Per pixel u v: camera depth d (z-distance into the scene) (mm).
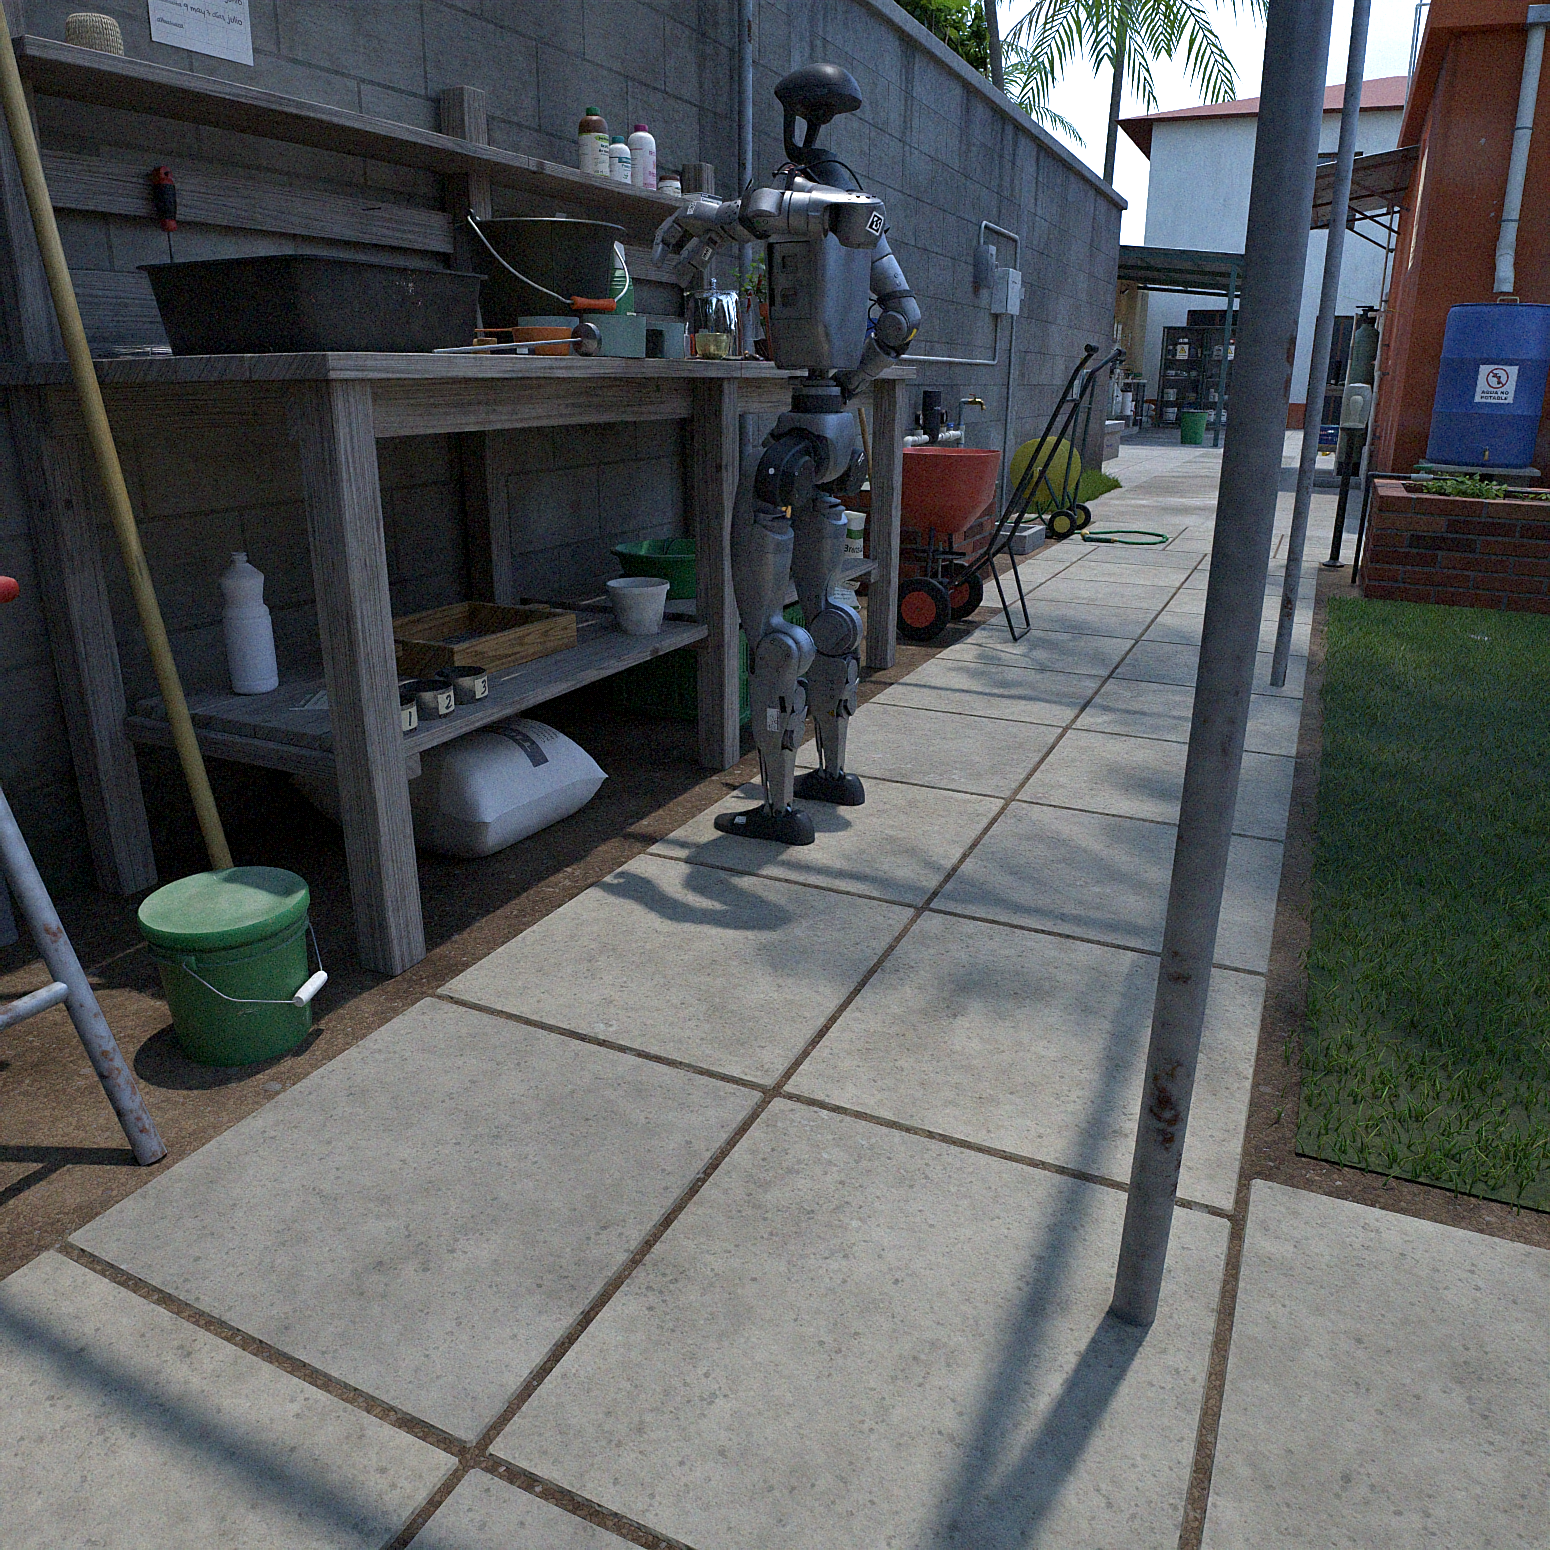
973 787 2448
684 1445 926
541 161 2410
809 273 1873
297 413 1441
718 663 2488
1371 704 3101
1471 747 2738
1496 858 2090
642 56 3044
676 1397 972
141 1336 1020
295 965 1473
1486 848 2123
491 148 2266
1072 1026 1546
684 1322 1053
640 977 1668
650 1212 1195
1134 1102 1381
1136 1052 1485
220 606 2113
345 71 2173
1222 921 1846
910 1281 1103
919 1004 1601
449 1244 1146
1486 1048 1485
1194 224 22862
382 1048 1484
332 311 1489
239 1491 875
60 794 1876
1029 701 3100
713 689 2512
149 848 1946
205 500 2049
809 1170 1261
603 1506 873
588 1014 1570
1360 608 4357
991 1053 1484
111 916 1846
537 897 1932
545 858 2088
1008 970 1693
